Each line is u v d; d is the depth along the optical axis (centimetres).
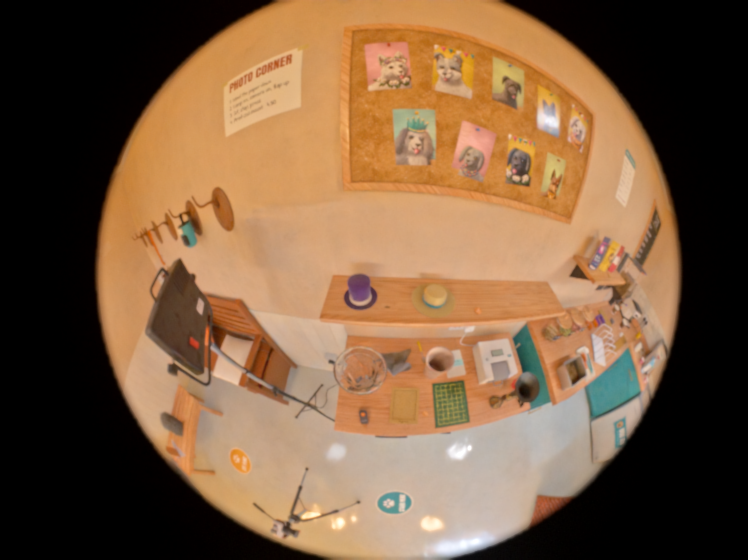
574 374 52.3
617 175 23.0
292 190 45.8
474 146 35.4
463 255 60.2
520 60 13.1
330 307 56.2
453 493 56.6
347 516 38.9
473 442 93.8
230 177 39.7
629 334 52.2
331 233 56.0
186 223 40.7
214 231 53.2
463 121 31.4
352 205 49.8
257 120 29.2
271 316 90.9
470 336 97.6
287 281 71.4
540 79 15.3
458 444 94.8
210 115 21.7
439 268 64.4
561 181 35.7
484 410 63.5
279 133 33.7
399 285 64.4
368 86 26.6
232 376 80.2
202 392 91.7
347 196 47.9
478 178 41.2
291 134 34.5
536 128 27.4
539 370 69.0
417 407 68.2
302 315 88.0
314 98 28.4
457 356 87.3
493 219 50.3
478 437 96.6
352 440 100.4
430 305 56.2
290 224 53.5
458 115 30.5
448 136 34.7
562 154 29.7
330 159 40.6
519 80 18.6
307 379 138.5
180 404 48.2
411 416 65.0
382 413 66.3
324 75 23.9
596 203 36.6
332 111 31.6
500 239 54.9
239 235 55.4
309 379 138.8
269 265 65.6
